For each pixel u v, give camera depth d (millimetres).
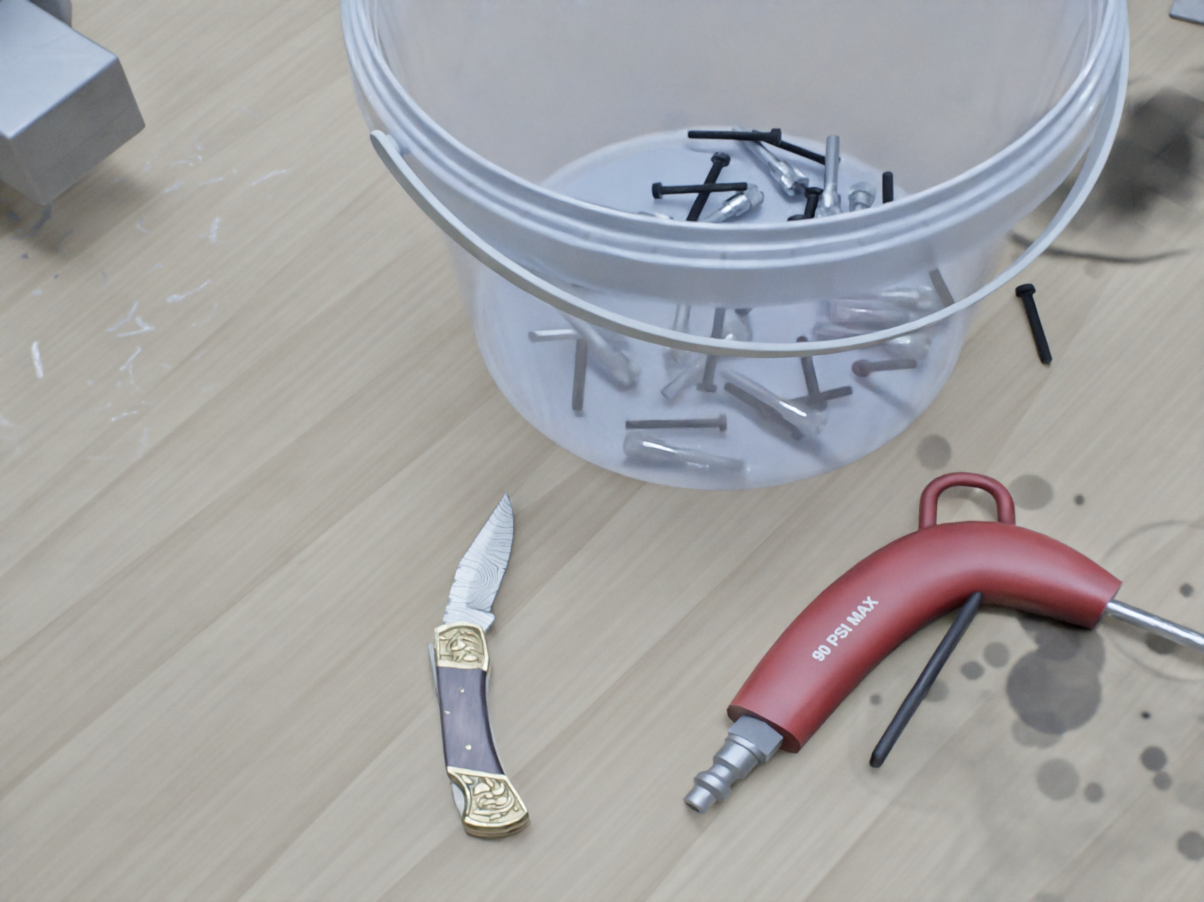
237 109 807
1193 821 670
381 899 660
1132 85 810
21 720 689
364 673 696
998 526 696
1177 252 773
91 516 724
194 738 686
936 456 733
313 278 770
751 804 674
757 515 723
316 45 821
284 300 766
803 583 711
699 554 716
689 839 669
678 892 660
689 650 699
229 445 737
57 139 713
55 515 725
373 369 752
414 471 732
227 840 669
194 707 691
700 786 661
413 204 785
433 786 678
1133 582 710
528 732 686
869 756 681
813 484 729
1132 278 768
